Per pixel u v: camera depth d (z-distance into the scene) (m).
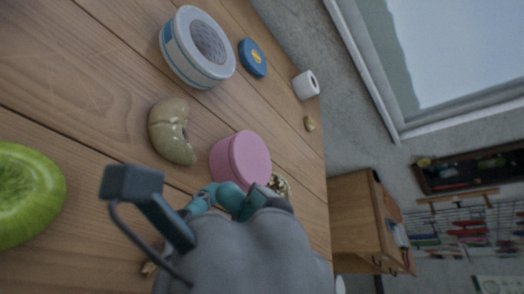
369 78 0.880
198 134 0.379
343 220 1.367
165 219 0.120
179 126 0.315
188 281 0.113
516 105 0.959
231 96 0.484
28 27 0.238
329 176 1.570
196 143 0.369
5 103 0.207
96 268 0.223
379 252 1.208
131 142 0.287
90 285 0.215
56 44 0.253
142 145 0.297
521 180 1.342
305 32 0.787
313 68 0.898
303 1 0.710
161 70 0.358
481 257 2.742
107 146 0.263
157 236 0.277
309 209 0.609
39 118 0.223
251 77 0.575
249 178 0.357
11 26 0.227
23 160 0.154
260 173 0.384
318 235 0.606
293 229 0.138
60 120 0.235
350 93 0.980
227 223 0.142
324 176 0.764
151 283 0.257
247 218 0.227
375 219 1.261
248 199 0.214
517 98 0.969
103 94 0.277
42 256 0.196
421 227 2.055
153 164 0.301
